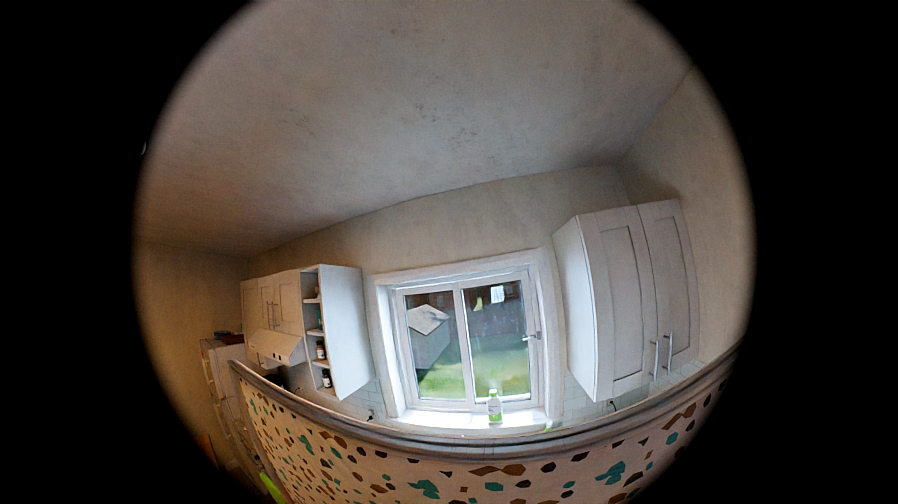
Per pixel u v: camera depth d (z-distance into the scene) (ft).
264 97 0.910
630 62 0.769
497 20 0.737
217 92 0.598
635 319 1.410
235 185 1.749
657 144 1.446
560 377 2.376
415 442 0.657
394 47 0.913
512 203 3.057
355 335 3.009
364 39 0.794
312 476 0.795
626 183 2.419
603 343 1.471
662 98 0.977
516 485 0.506
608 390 1.327
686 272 1.214
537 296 3.028
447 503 0.552
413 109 1.570
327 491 0.733
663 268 1.350
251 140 1.251
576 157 2.502
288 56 0.696
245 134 1.144
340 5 0.502
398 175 2.699
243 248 4.221
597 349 1.482
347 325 2.888
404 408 3.209
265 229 3.419
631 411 0.435
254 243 4.065
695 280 1.138
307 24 0.540
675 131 1.062
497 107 1.621
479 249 3.091
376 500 0.640
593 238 1.683
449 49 0.986
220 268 4.069
